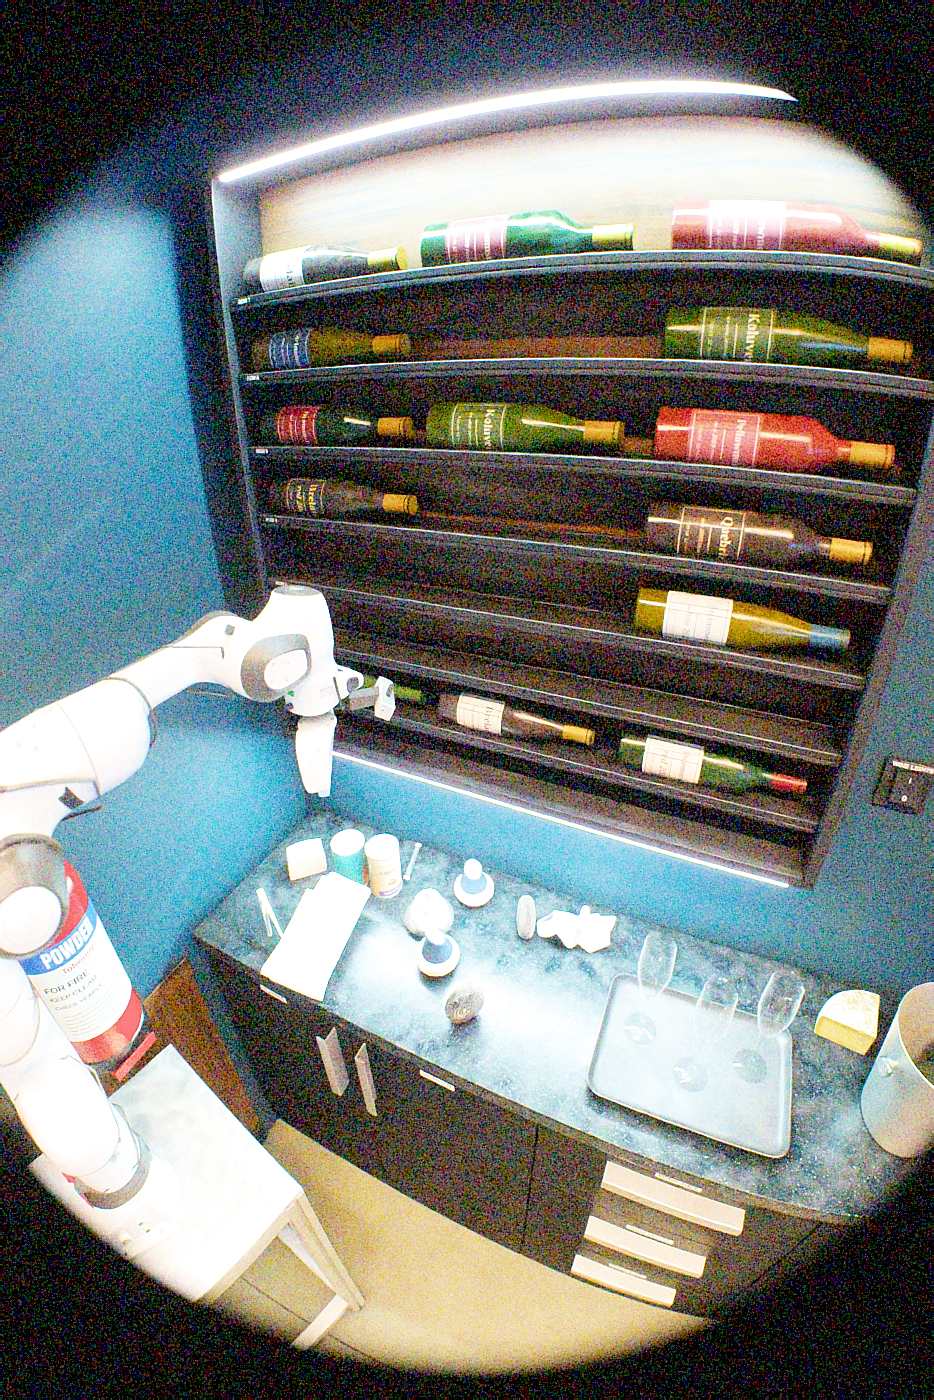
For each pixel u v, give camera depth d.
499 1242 1.242
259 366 0.909
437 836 1.342
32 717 0.542
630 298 0.715
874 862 0.901
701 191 0.625
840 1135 0.769
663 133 0.612
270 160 0.724
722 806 0.859
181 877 1.143
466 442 0.815
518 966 1.080
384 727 1.224
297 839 1.390
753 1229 0.789
